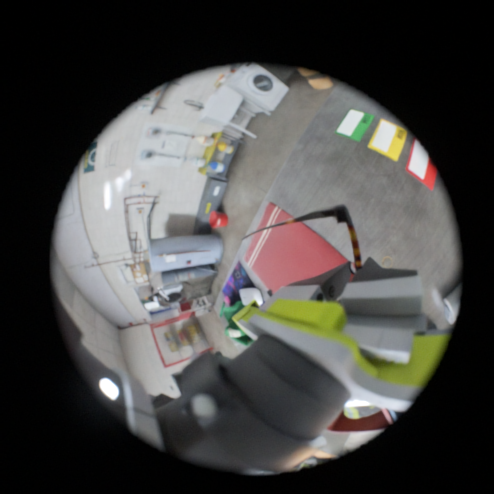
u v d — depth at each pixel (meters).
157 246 1.549
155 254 1.520
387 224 0.138
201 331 5.038
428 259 0.081
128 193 1.167
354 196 0.172
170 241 1.717
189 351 4.161
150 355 3.171
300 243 0.274
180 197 1.901
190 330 4.479
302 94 0.507
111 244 1.453
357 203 0.172
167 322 4.508
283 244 0.309
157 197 1.605
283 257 0.315
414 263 0.107
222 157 1.716
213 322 3.531
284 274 0.321
